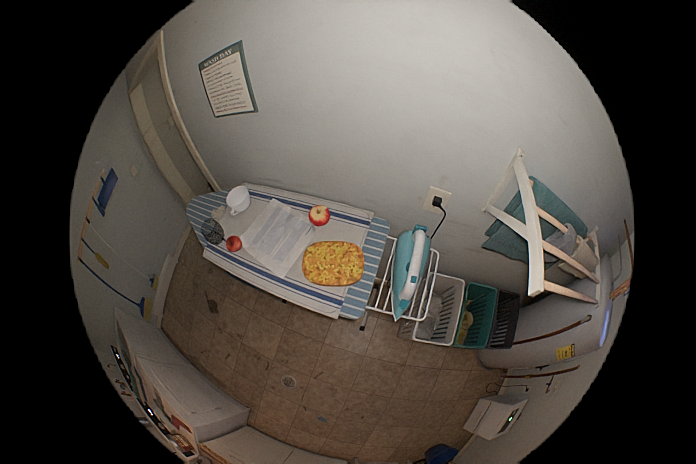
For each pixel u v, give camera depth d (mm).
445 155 477
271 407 1080
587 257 225
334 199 828
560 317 449
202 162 846
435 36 195
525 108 229
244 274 693
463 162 469
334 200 834
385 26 210
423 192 630
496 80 220
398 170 589
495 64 182
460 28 140
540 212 285
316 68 354
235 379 1175
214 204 848
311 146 607
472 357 1242
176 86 346
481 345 856
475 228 677
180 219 1640
